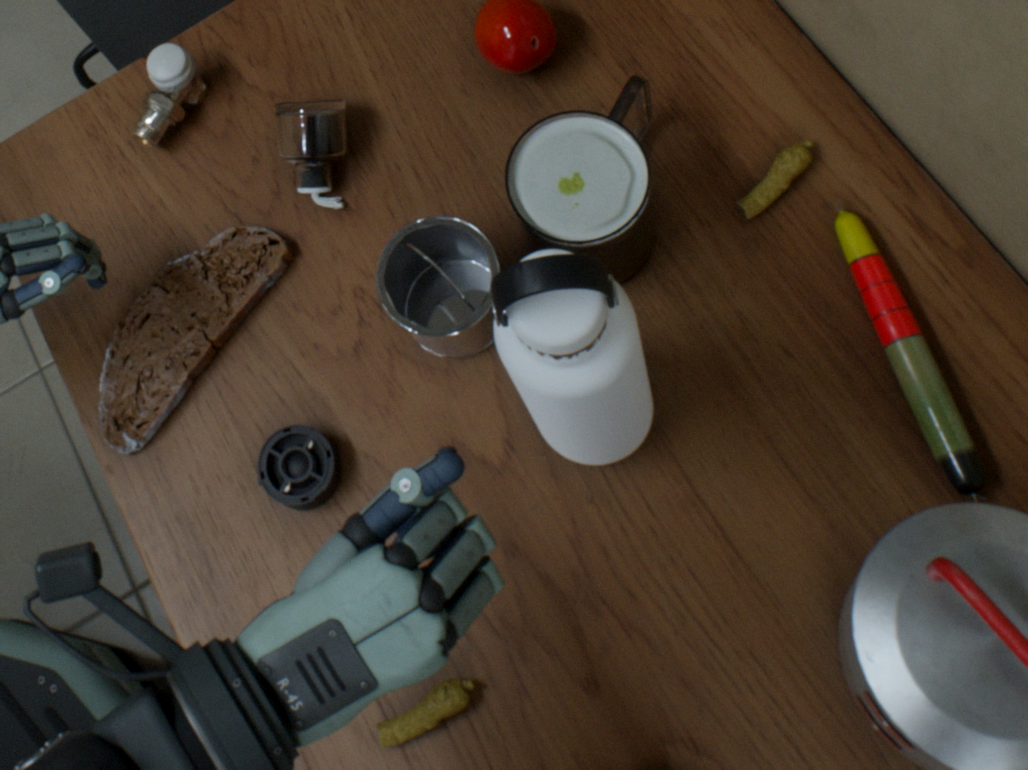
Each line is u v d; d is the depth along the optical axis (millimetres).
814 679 806
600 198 869
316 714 586
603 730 822
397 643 584
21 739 1389
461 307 957
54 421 1791
